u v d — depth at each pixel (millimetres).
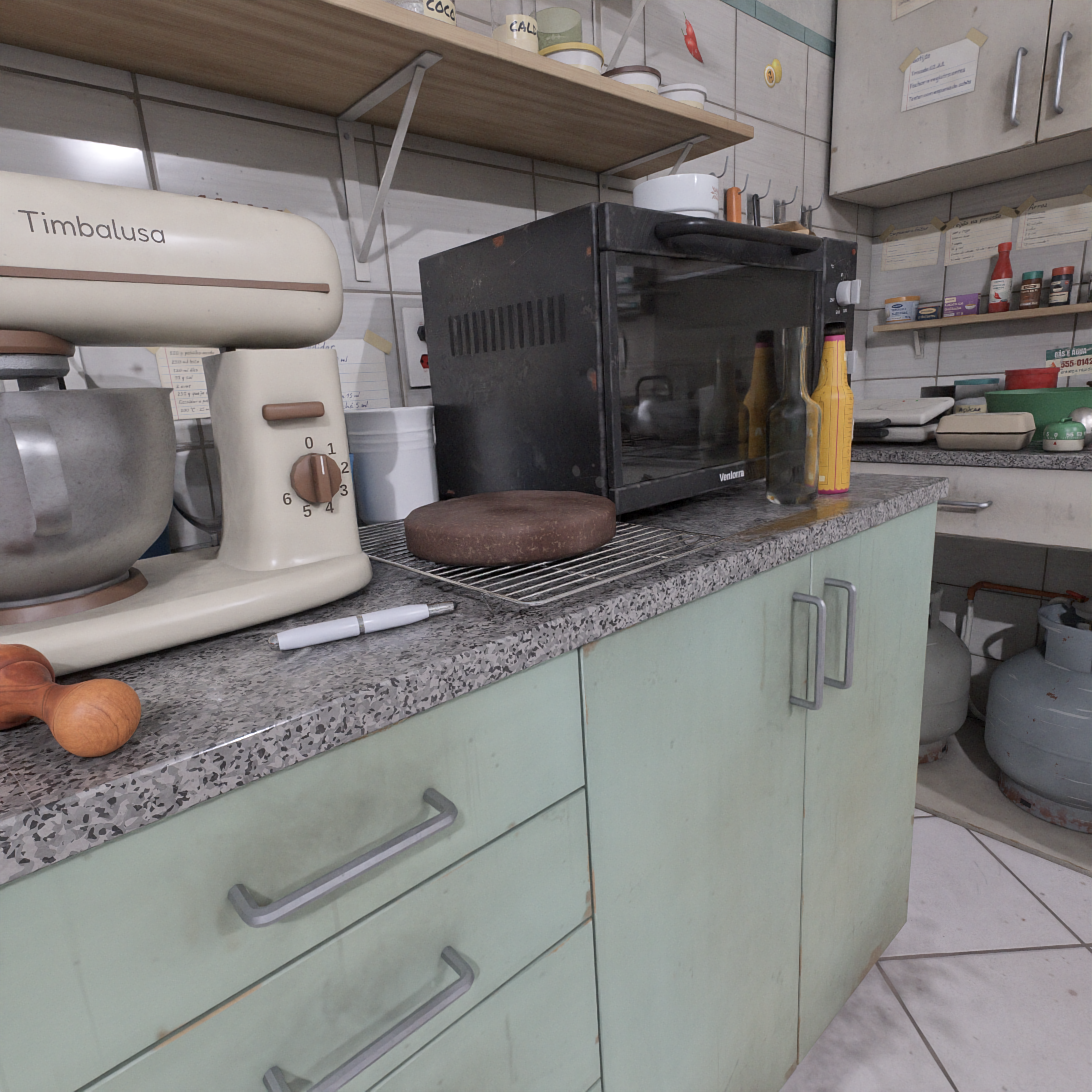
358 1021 461
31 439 401
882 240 1976
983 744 1893
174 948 374
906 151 1627
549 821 559
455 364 922
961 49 1511
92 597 498
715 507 912
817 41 1668
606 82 913
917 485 974
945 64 1537
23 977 329
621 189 1314
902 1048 1094
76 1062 350
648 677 619
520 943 556
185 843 370
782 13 1565
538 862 557
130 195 482
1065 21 1381
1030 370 1663
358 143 969
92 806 331
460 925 510
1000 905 1362
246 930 400
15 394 415
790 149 1662
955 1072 1054
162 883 365
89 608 494
